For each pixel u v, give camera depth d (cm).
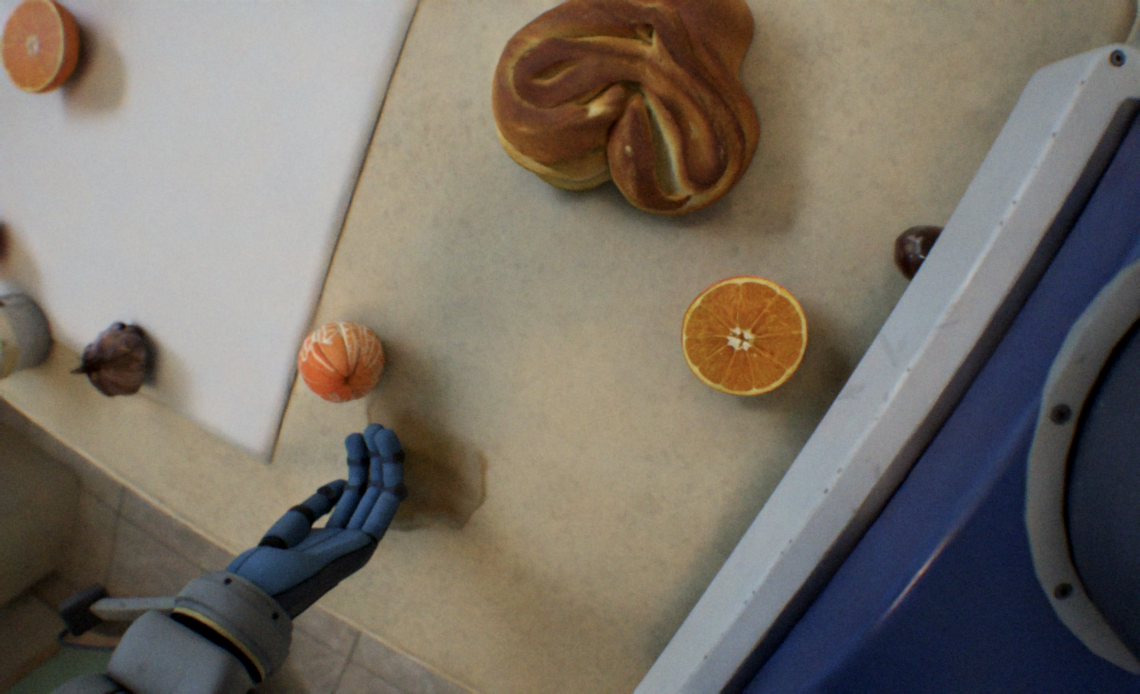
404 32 39.5
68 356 51.3
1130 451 14.2
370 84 40.7
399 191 42.1
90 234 47.7
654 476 43.3
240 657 29.8
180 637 28.5
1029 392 17.3
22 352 48.3
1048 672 18.5
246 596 31.0
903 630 19.1
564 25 33.9
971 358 20.6
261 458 49.2
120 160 45.7
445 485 46.7
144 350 47.6
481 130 40.2
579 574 46.3
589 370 42.5
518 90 34.8
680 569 44.6
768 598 24.1
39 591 151.5
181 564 146.2
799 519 23.5
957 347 20.6
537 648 48.6
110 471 54.2
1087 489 15.6
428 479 46.6
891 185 36.3
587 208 40.0
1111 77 17.8
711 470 42.5
